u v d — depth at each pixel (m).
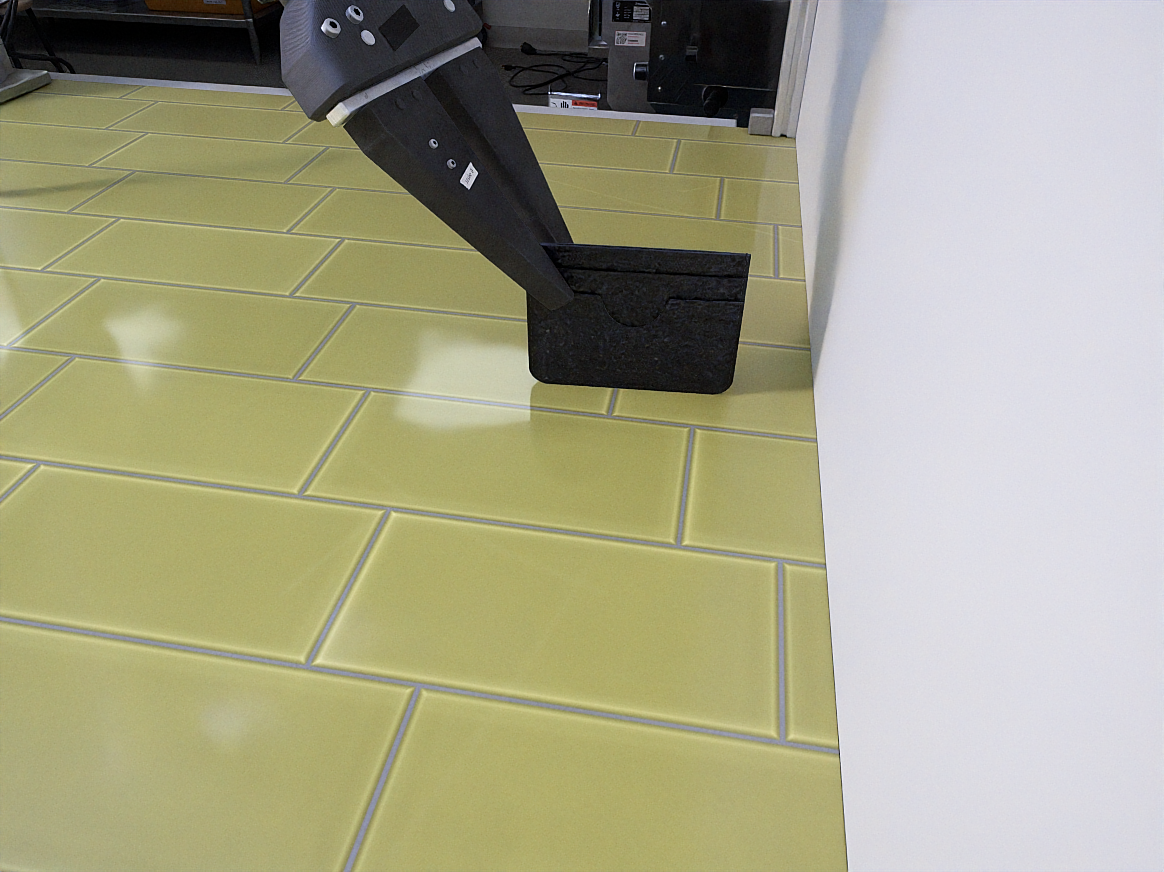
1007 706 0.137
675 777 0.253
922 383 0.213
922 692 0.183
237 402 0.400
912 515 0.208
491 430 0.386
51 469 0.359
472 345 0.443
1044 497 0.133
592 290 0.382
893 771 0.199
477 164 0.350
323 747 0.259
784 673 0.283
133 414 0.391
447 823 0.241
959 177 0.202
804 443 0.382
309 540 0.328
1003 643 0.142
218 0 3.901
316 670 0.281
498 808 0.244
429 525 0.336
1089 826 0.108
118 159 0.646
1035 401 0.141
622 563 0.321
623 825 0.241
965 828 0.149
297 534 0.331
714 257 0.368
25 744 0.258
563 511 0.344
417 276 0.503
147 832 0.237
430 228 0.557
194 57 4.081
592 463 0.368
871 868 0.208
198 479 0.356
